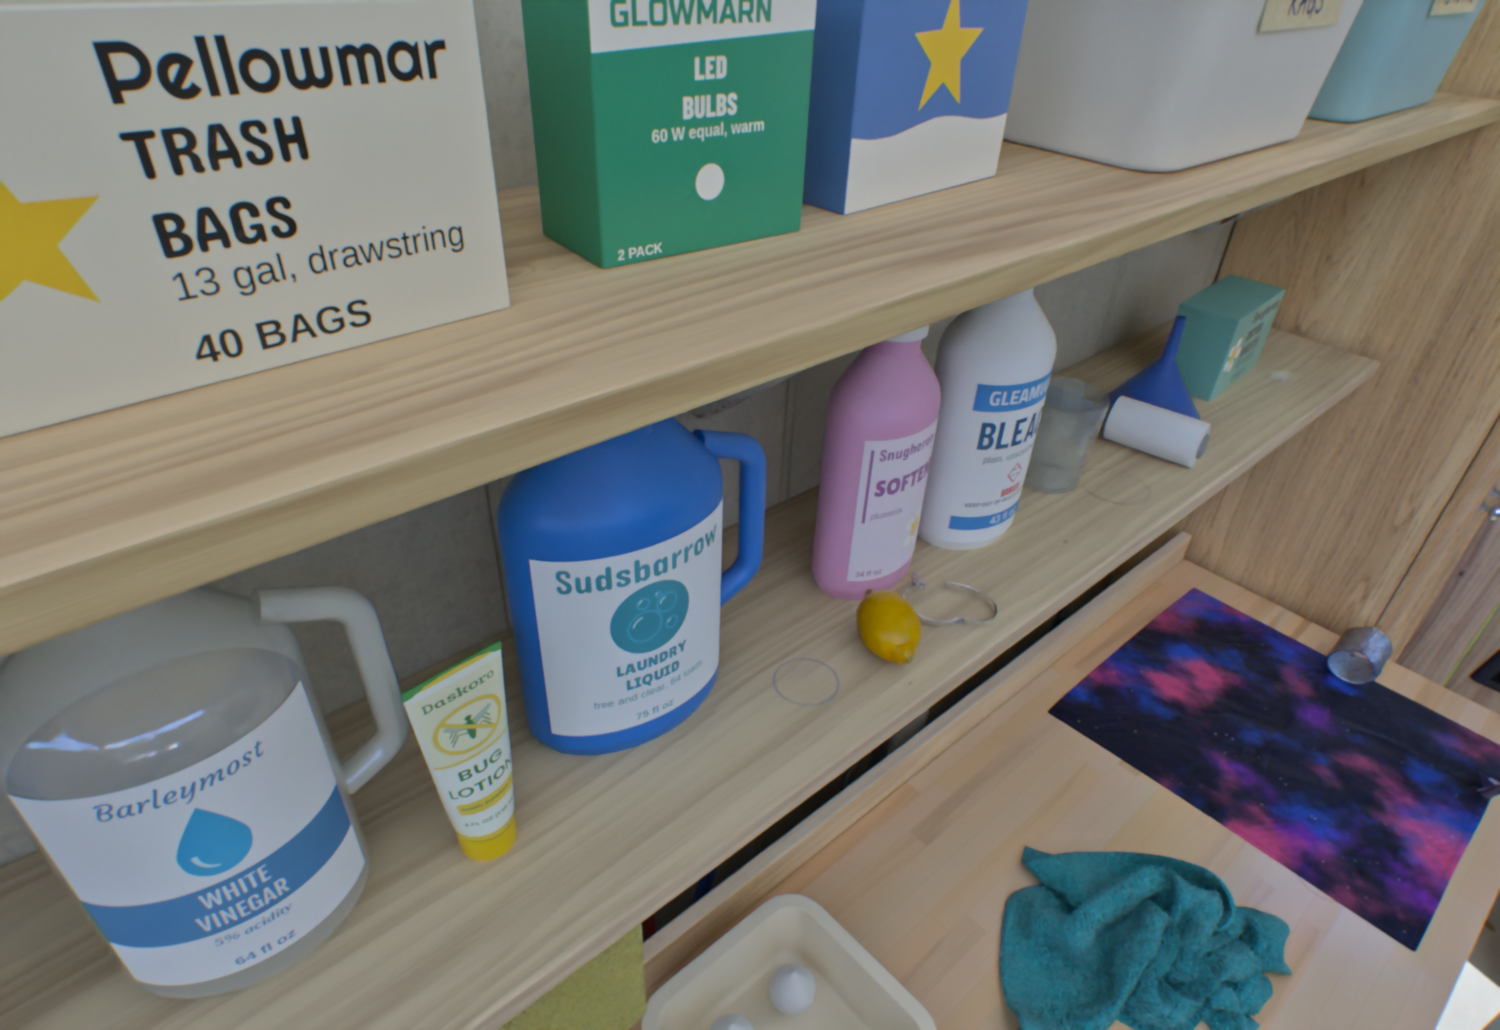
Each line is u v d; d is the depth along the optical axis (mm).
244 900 442
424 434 304
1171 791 1178
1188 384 1146
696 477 547
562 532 509
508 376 343
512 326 382
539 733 613
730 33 425
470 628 701
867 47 492
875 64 503
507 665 693
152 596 257
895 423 677
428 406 320
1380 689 1357
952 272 466
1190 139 660
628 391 343
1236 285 1179
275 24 290
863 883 1047
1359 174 1226
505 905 530
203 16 276
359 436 300
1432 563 1396
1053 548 857
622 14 388
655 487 525
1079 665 1371
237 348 325
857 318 418
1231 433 1071
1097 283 1154
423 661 684
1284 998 958
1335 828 1142
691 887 1161
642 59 404
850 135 515
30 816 379
